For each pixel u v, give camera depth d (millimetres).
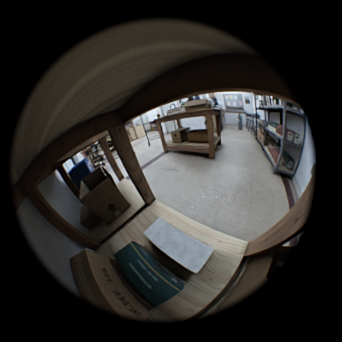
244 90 71
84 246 313
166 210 588
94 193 452
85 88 80
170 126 4155
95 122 297
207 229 388
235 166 989
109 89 140
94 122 294
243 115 2666
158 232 344
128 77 121
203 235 367
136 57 59
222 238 306
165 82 160
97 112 255
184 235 303
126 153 459
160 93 193
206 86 114
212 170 1083
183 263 198
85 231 482
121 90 177
